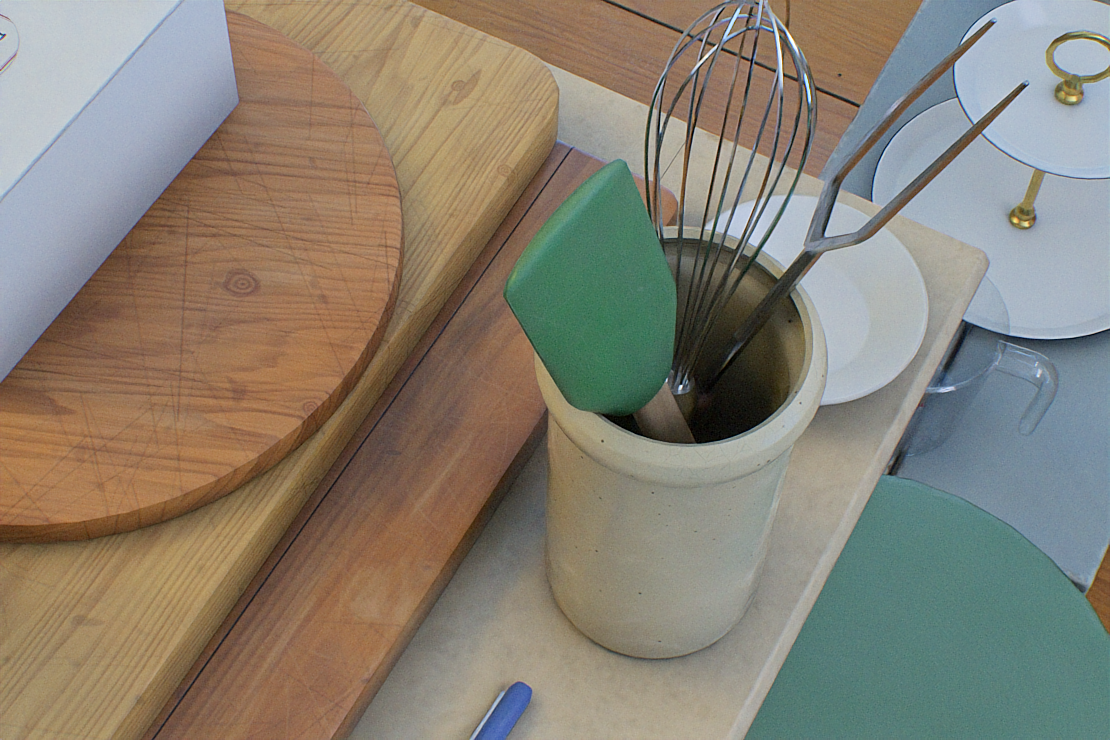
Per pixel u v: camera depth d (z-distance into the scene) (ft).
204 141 2.648
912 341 2.676
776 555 2.581
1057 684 3.476
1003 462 4.170
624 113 2.981
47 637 2.294
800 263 2.091
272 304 2.507
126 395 2.423
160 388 2.430
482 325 2.674
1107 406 4.250
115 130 2.416
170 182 2.610
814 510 2.618
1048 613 3.550
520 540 2.586
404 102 2.774
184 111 2.559
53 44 2.375
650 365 2.031
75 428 2.394
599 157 2.934
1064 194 4.554
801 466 2.654
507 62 2.822
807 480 2.642
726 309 2.246
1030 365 4.304
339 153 2.650
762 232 2.799
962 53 1.900
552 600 2.540
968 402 4.249
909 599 3.563
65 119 2.309
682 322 2.203
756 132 6.746
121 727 2.242
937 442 4.194
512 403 2.605
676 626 2.397
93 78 2.346
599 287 1.881
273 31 2.772
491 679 2.479
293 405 2.423
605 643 2.476
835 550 2.599
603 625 2.434
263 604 2.428
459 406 2.600
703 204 2.890
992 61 4.178
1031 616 3.547
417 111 2.765
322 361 2.461
